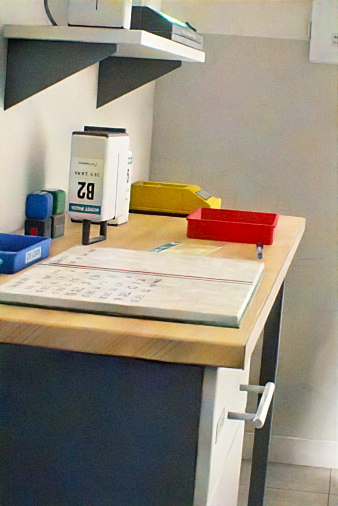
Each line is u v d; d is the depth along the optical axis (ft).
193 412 3.639
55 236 5.637
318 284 9.726
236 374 4.283
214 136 9.720
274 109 9.591
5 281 4.353
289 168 9.637
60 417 3.728
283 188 9.670
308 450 9.911
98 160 5.369
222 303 3.975
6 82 5.588
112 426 3.698
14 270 4.517
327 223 9.640
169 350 3.591
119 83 7.574
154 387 3.652
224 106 9.668
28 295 3.892
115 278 4.343
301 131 9.574
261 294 4.468
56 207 5.601
